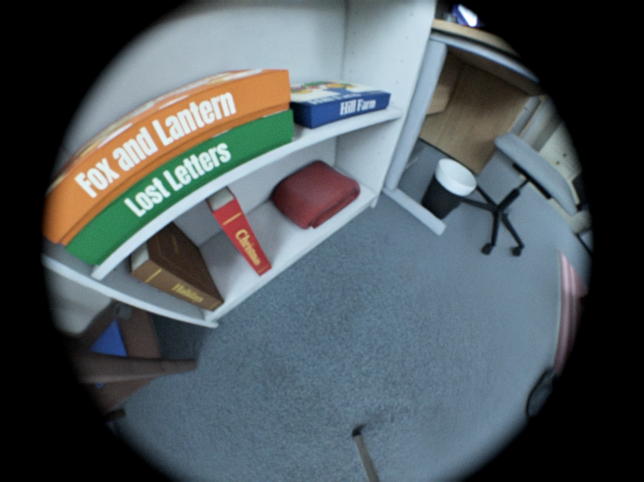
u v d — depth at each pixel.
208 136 0.175
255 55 0.278
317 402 0.405
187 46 0.179
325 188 0.604
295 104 0.277
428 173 0.966
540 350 0.383
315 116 0.277
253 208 0.656
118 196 0.131
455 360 0.441
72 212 0.090
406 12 0.195
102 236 0.133
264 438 0.337
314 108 0.262
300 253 0.581
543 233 0.749
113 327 0.327
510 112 0.557
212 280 0.498
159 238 0.289
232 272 0.525
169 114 0.123
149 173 0.148
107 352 0.283
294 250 0.568
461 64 0.589
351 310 0.553
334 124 0.317
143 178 0.144
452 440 0.293
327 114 0.291
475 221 0.768
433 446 0.295
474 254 0.659
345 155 0.716
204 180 0.211
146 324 0.361
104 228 0.131
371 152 0.601
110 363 0.168
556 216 0.880
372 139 0.560
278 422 0.368
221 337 0.495
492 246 0.619
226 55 0.242
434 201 0.701
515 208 0.862
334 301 0.569
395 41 0.272
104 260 0.149
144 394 0.347
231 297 0.483
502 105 0.572
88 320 0.336
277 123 0.224
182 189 0.192
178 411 0.344
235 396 0.401
